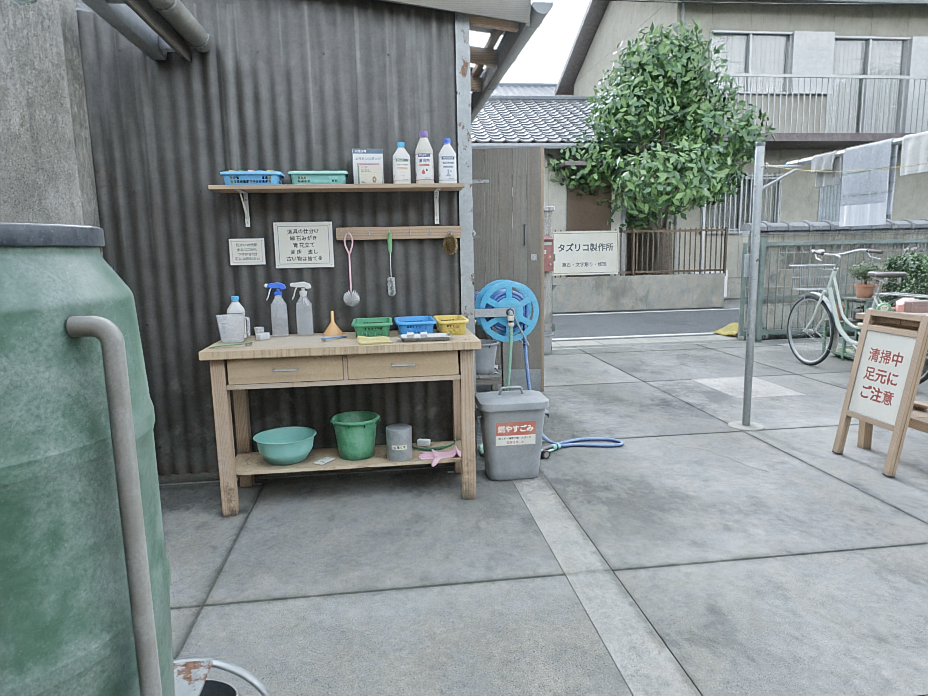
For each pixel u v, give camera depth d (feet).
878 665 5.725
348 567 7.699
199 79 9.747
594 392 16.647
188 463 10.628
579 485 10.188
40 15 7.793
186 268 10.146
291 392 10.652
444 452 10.038
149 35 8.920
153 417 3.130
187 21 8.440
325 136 10.073
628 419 13.995
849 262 25.102
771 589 7.016
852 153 11.102
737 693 5.406
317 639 6.281
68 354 2.505
